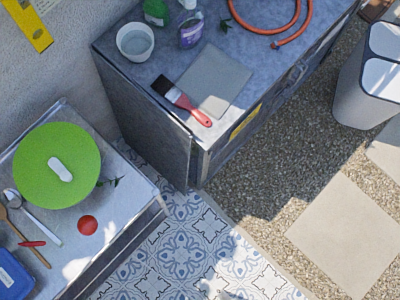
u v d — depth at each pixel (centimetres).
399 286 212.3
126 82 130.7
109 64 129.2
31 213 135.6
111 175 139.3
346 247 216.0
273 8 144.5
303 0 145.7
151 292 208.5
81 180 123.5
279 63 139.6
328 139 230.3
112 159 140.6
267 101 178.8
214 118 134.1
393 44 194.4
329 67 240.7
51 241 133.7
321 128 231.7
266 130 230.6
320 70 240.1
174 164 175.2
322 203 221.2
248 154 227.2
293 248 215.9
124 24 141.7
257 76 138.3
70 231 134.6
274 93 179.8
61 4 113.9
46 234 133.5
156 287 209.2
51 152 124.7
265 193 222.4
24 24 97.5
